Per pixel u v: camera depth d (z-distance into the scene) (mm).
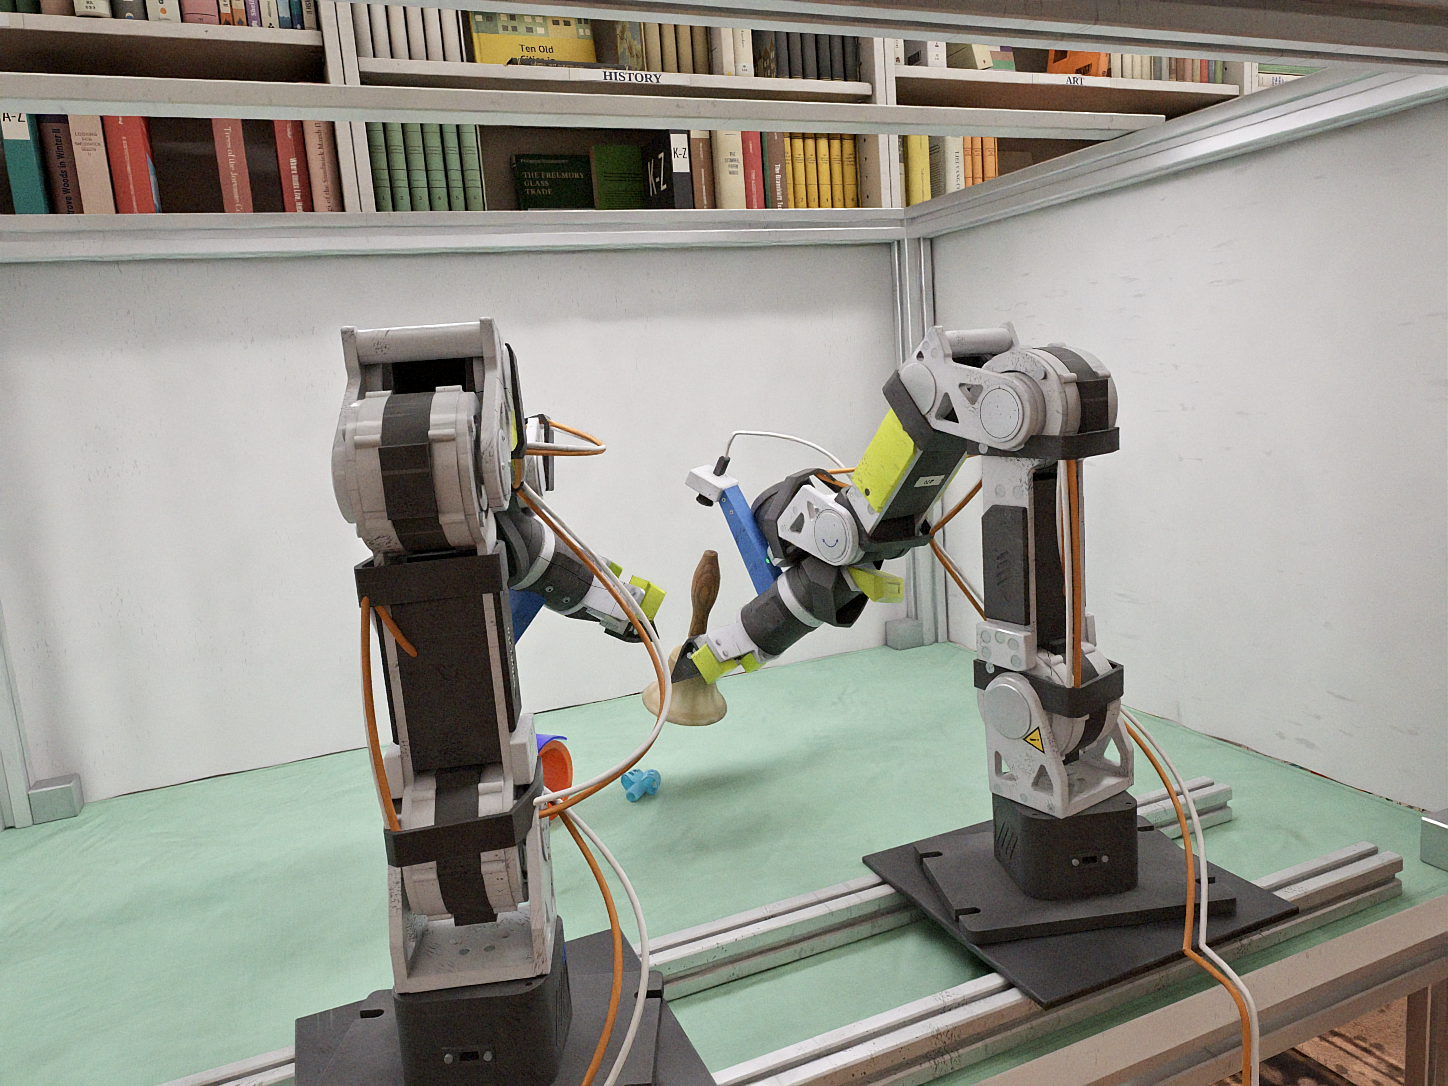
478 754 527
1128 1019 608
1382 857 714
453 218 1121
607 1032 485
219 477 1099
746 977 680
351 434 473
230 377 1092
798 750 1079
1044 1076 585
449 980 514
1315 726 925
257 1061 583
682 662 906
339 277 1122
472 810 513
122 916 828
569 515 1255
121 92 649
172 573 1095
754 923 698
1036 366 626
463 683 520
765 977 678
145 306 1056
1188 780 862
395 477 466
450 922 563
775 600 867
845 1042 563
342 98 700
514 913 568
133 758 1099
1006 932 635
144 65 1286
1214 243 958
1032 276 1195
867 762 1032
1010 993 593
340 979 714
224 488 1102
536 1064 515
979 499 1352
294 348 1116
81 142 1183
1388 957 716
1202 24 542
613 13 450
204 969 740
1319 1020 694
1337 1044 1780
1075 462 671
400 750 522
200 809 1040
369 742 497
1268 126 842
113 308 1043
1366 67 641
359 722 1186
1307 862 714
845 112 850
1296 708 942
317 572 1152
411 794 516
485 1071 513
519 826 513
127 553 1072
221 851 937
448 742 524
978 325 1302
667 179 1498
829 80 1578
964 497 777
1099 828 658
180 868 908
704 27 1505
